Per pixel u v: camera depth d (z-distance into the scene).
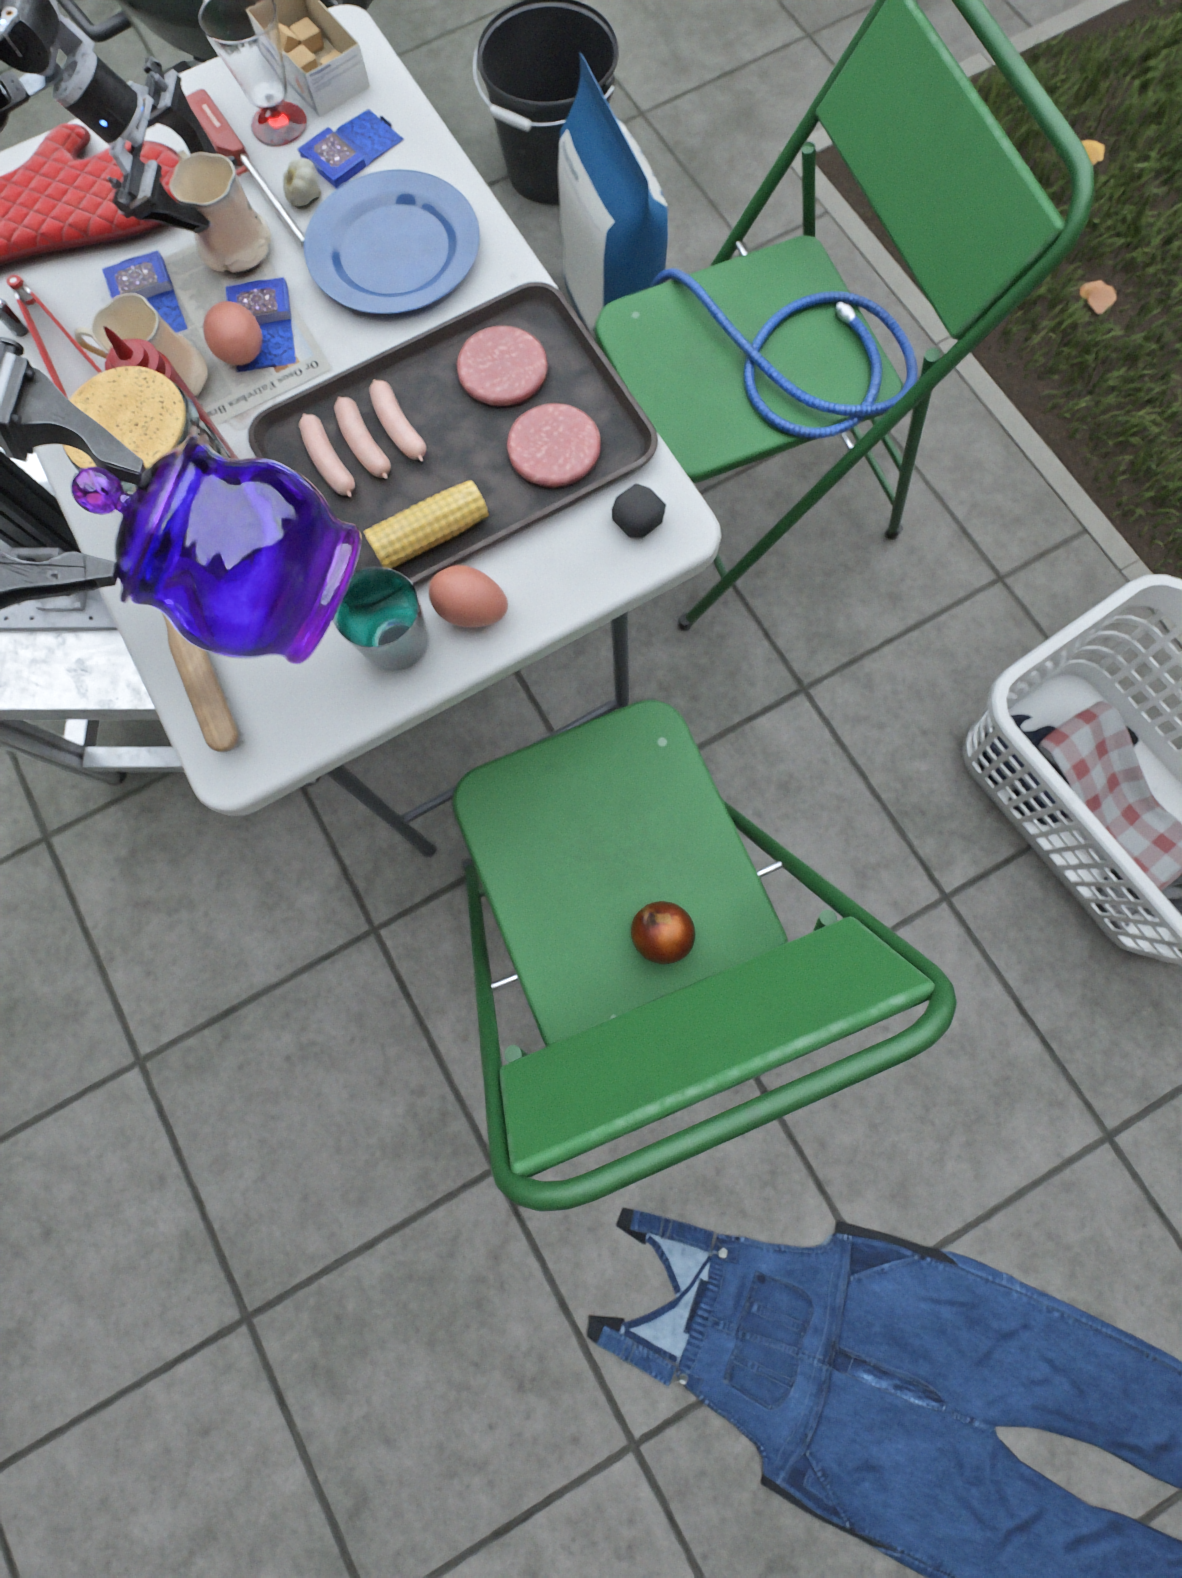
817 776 1.549
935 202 1.035
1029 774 1.476
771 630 1.621
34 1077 1.454
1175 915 1.202
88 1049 1.463
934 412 1.728
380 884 1.520
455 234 0.964
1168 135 1.843
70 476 0.916
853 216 1.845
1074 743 1.439
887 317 1.253
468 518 0.854
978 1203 1.371
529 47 1.763
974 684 1.585
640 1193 1.386
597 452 0.890
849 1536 1.265
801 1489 1.272
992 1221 1.364
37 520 1.055
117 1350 1.349
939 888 1.495
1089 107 1.903
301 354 0.946
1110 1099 1.404
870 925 0.863
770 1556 1.262
